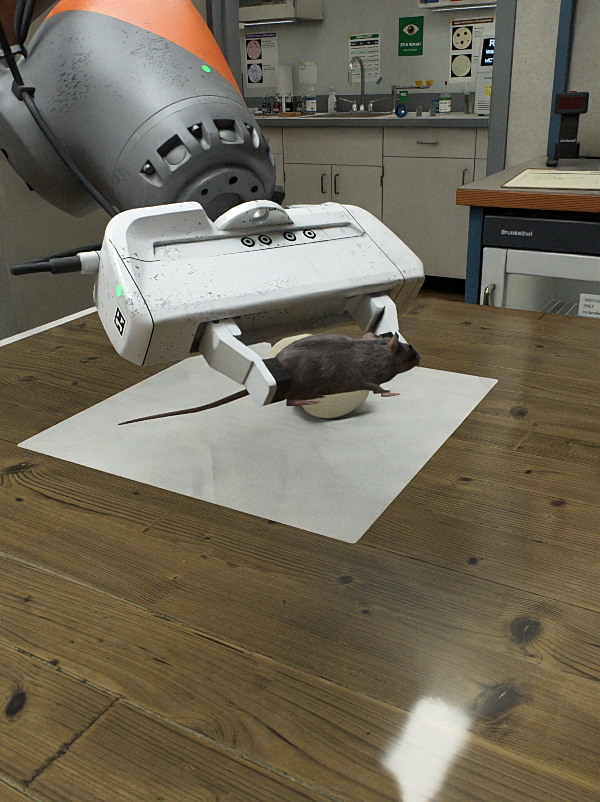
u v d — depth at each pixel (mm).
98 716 457
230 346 381
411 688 469
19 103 467
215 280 397
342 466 735
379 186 4087
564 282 2037
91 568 596
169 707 462
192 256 408
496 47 2025
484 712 450
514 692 464
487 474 713
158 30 466
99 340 1120
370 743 432
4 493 710
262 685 476
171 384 947
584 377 927
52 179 482
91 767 423
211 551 612
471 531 626
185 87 449
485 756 421
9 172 1796
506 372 950
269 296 404
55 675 490
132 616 541
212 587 569
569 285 2033
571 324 1117
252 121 467
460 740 432
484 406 857
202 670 489
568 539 611
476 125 3689
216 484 711
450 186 3885
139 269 380
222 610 544
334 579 573
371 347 397
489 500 670
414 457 748
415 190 3989
